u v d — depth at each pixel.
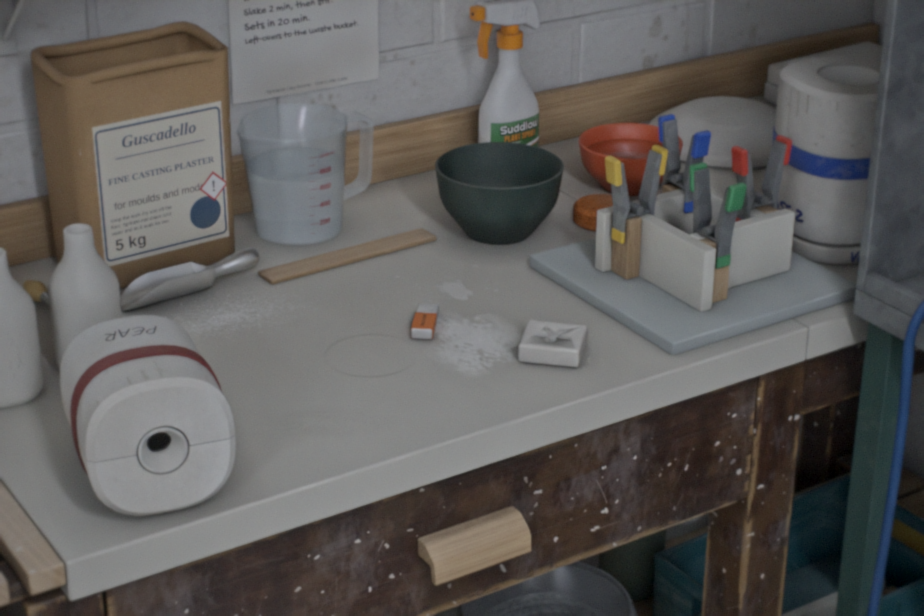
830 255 2.009
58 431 1.669
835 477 2.873
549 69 2.350
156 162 1.909
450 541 1.696
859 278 1.857
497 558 1.716
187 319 1.884
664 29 2.430
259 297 1.934
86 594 1.495
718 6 2.470
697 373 1.805
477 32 2.262
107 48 1.953
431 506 1.689
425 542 1.689
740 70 2.503
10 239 1.991
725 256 1.865
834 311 1.907
